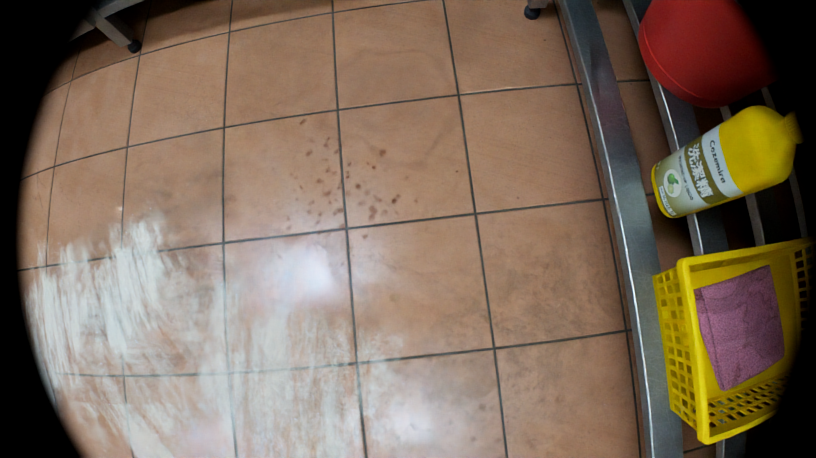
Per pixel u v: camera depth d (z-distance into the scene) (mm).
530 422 596
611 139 495
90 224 690
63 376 638
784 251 405
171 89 733
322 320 638
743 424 342
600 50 519
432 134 687
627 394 595
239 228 673
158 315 652
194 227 677
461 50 715
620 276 629
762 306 432
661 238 636
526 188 663
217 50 743
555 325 621
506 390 606
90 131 728
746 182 321
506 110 689
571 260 638
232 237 671
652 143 667
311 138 696
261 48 737
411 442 599
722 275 454
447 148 681
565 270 635
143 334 647
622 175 486
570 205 654
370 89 708
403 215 664
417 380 615
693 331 363
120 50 763
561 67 700
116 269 671
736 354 424
